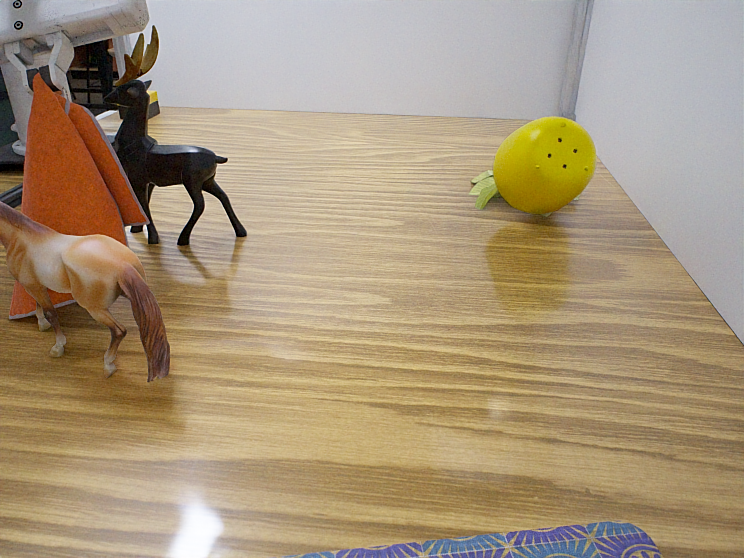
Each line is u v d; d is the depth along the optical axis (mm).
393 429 463
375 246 760
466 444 449
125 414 475
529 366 537
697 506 400
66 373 522
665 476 423
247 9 1340
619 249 759
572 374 527
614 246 767
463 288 664
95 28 544
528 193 776
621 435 460
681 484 417
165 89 1450
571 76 1300
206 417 473
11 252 491
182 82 1437
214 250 745
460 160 1094
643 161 875
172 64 1419
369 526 383
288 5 1326
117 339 491
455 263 719
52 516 388
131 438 452
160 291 652
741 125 600
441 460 435
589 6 1231
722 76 647
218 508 395
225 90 1434
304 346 562
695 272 682
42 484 411
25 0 525
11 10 523
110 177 584
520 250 754
